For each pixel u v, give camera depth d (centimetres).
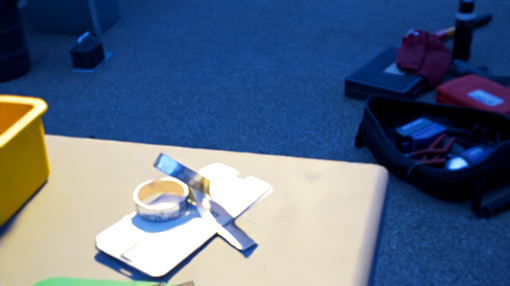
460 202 169.8
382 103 191.1
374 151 183.7
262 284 43.3
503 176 168.7
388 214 168.0
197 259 46.0
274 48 269.0
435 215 166.0
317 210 49.7
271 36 280.7
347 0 311.7
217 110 225.8
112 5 306.7
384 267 151.2
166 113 227.1
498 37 258.4
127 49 281.8
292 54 262.1
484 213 163.1
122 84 251.0
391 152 175.3
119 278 45.0
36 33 308.4
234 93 236.2
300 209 50.0
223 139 208.2
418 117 200.7
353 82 221.5
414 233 160.7
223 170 55.4
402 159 172.1
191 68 258.7
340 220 48.4
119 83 252.1
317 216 49.1
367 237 46.7
